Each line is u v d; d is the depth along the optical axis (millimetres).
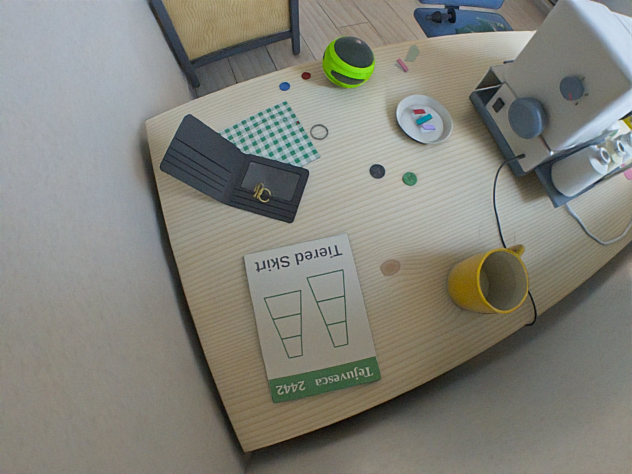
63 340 176
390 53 507
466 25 877
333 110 475
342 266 413
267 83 488
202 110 476
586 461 133
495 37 533
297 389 377
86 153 289
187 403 321
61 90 251
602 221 437
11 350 124
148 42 715
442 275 416
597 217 439
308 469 328
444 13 831
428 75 496
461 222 434
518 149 413
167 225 432
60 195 225
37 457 104
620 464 105
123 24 513
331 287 407
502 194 445
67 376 164
